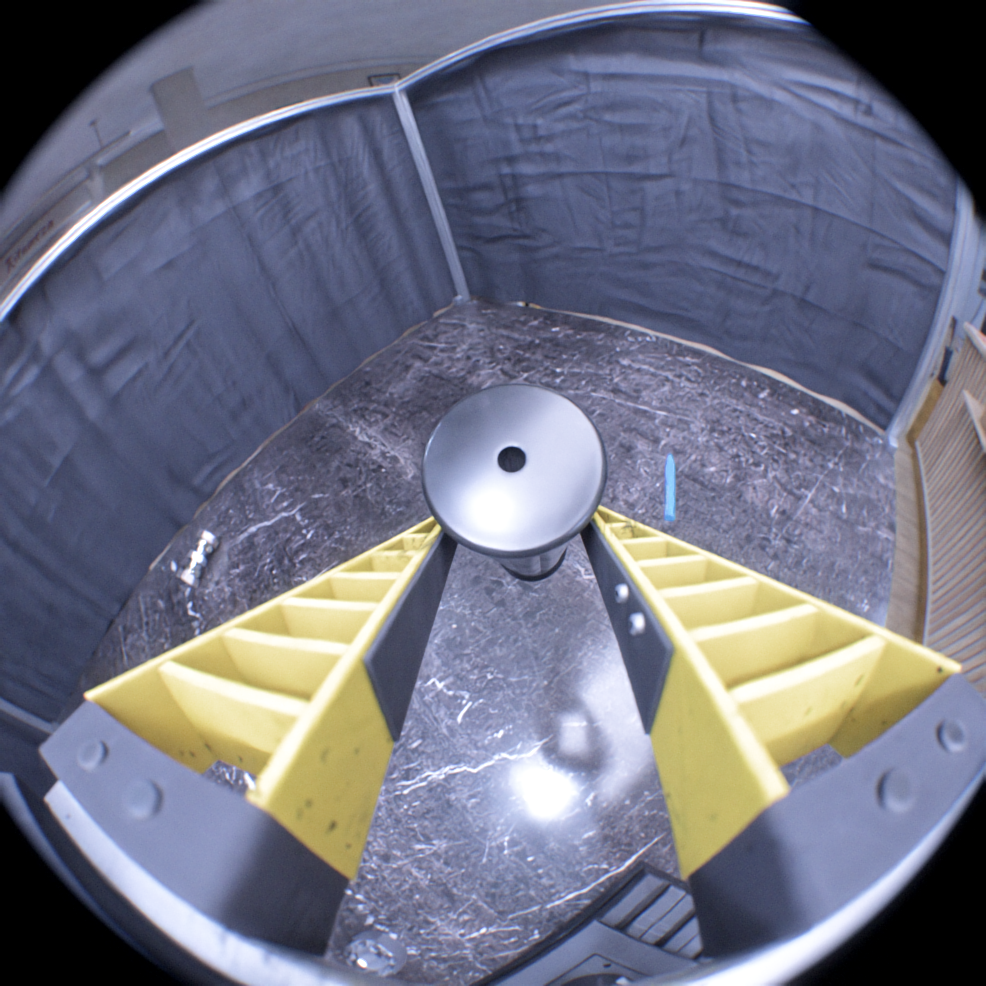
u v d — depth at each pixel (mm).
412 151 509
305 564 424
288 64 1044
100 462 378
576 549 356
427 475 82
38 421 245
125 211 224
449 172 552
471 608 344
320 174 433
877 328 250
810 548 279
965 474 509
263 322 531
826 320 309
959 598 412
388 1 607
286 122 321
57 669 324
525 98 330
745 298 389
